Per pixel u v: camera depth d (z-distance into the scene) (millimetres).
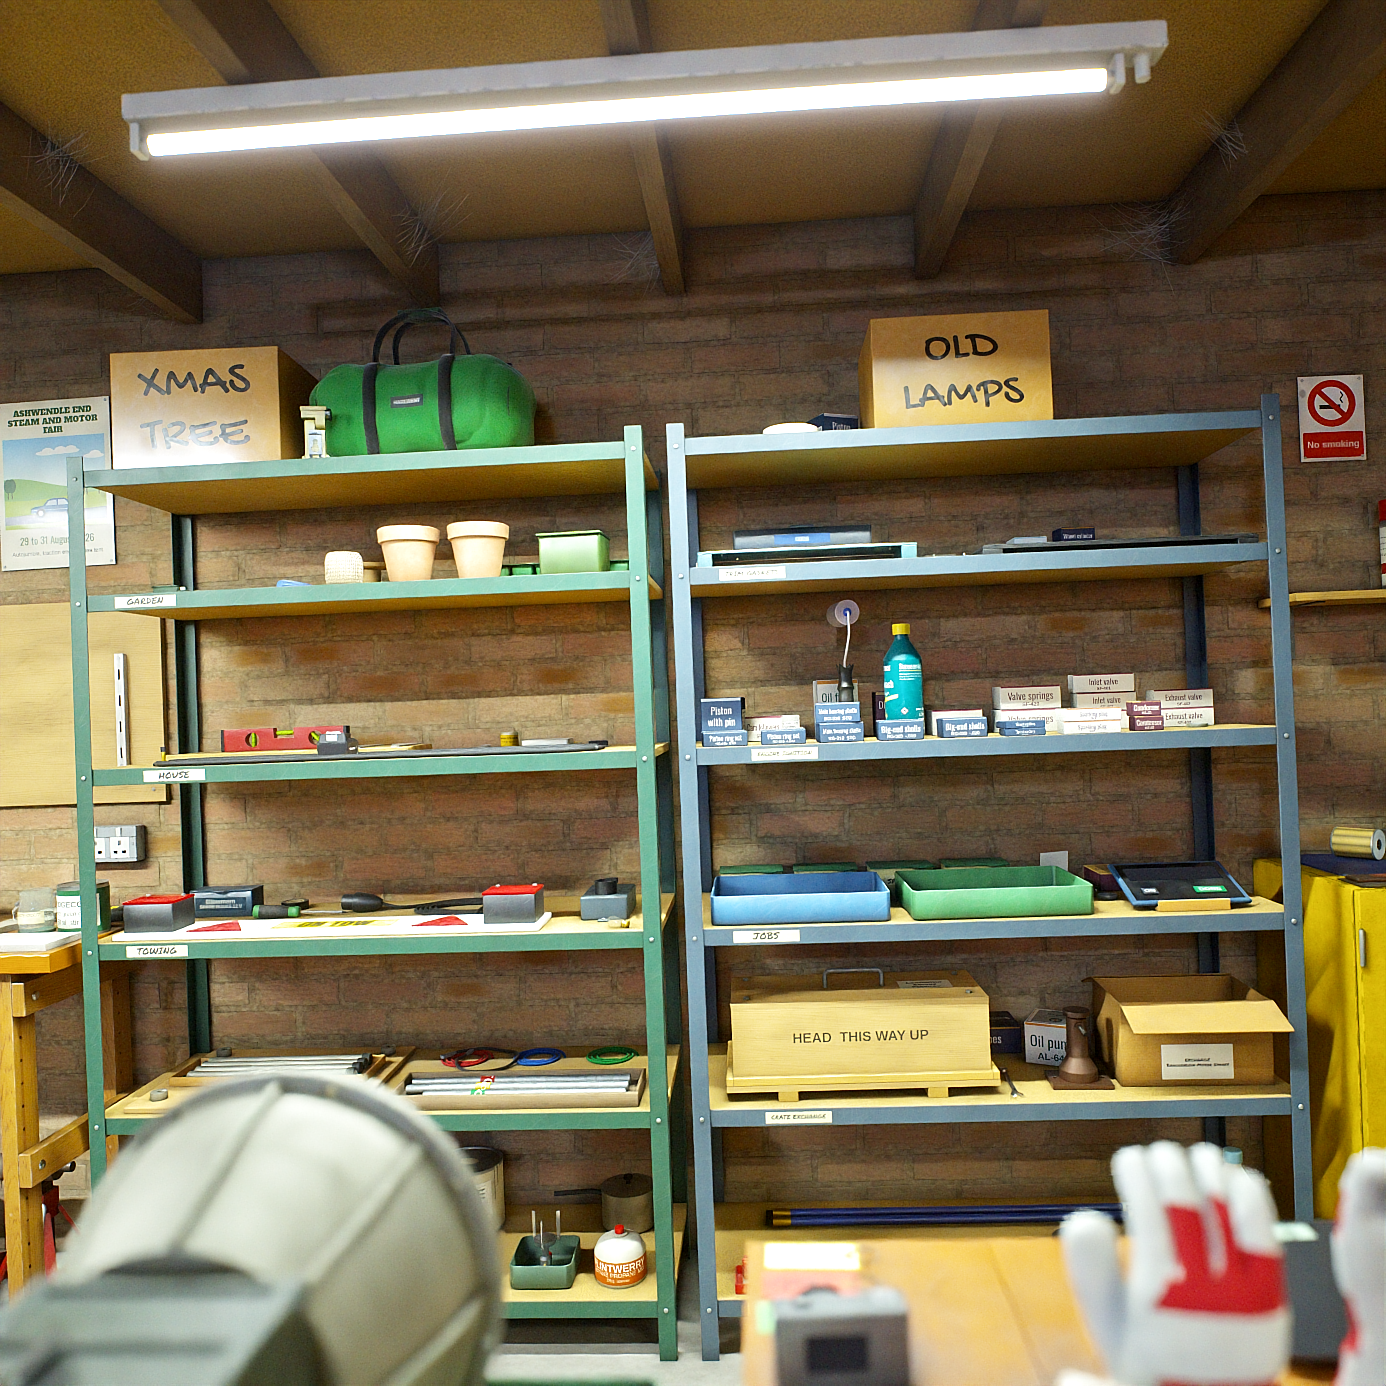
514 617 2601
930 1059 2159
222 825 2637
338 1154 679
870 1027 2164
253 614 2550
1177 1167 695
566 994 2586
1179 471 2505
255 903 2469
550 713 2594
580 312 2599
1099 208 2535
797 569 2129
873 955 2547
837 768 2556
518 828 2596
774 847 2562
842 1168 2546
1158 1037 2154
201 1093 736
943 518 2549
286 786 2627
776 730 2162
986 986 2533
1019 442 2210
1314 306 2506
